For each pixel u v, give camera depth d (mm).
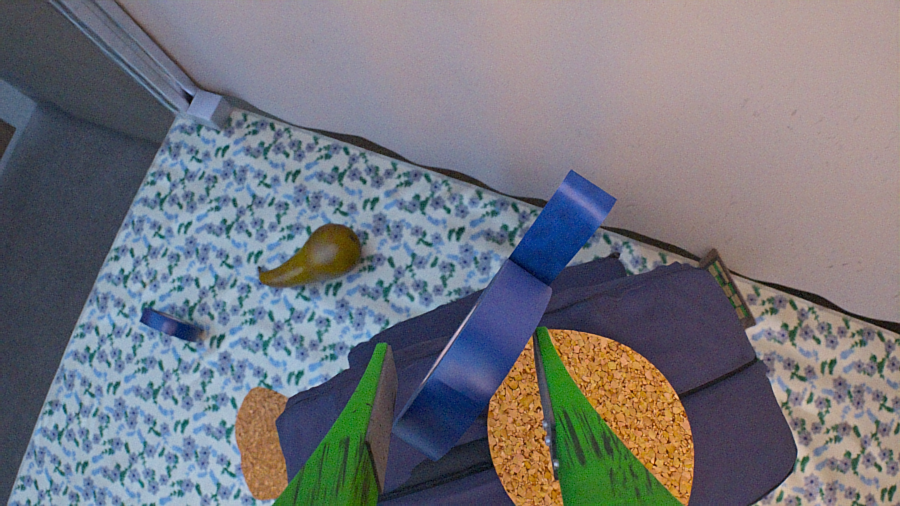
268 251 734
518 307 182
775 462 278
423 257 708
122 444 691
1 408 1646
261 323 711
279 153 767
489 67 453
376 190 737
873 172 371
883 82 294
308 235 733
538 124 527
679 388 277
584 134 497
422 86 543
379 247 718
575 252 201
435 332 458
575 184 191
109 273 754
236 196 759
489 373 173
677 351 286
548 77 447
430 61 493
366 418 160
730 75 355
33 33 1150
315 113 721
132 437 692
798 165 409
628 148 489
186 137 792
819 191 427
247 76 674
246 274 729
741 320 614
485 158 640
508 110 512
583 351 272
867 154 358
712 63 352
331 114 712
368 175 744
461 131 607
